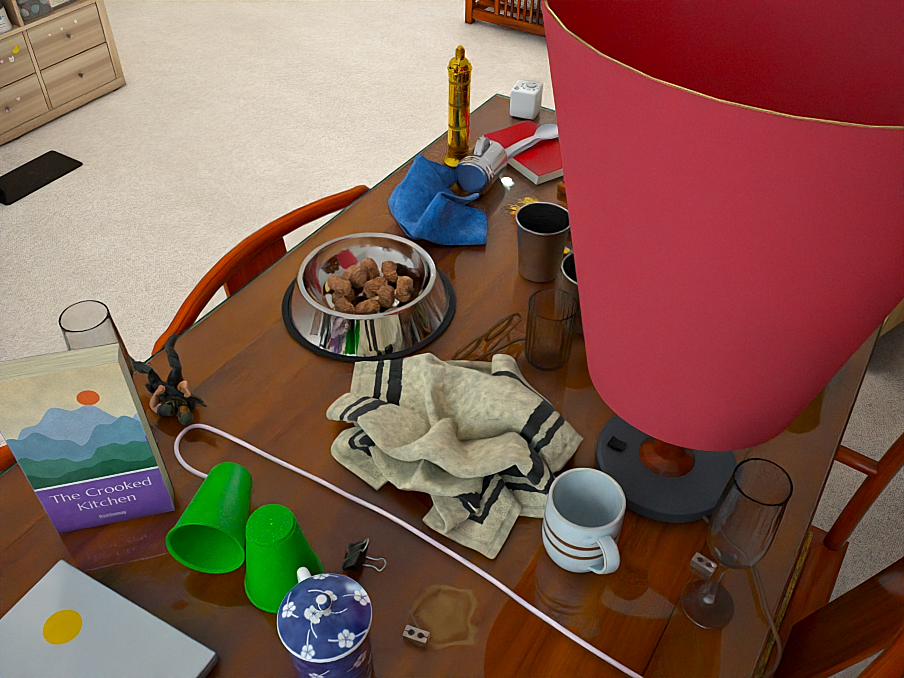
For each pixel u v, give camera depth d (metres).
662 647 0.829
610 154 0.581
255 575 0.822
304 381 1.102
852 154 0.479
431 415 1.012
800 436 1.039
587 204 0.654
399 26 4.057
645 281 0.644
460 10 4.221
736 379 0.687
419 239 1.330
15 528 0.923
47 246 2.685
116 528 0.926
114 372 0.779
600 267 0.689
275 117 3.348
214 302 2.484
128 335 2.371
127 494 0.899
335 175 3.023
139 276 2.573
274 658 0.817
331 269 1.233
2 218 2.802
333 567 0.894
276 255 1.405
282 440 1.026
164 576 0.883
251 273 1.364
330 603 0.710
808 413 1.068
